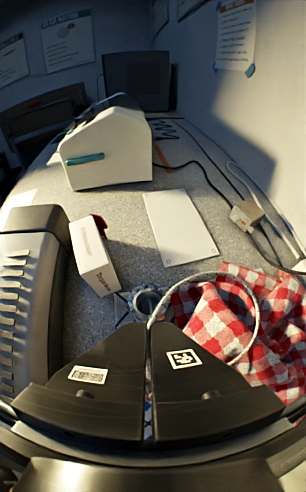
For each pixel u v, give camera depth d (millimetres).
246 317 143
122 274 233
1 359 88
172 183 362
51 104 1261
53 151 539
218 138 511
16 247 170
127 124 253
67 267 229
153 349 68
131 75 664
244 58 225
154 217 295
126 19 737
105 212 310
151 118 765
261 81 224
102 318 194
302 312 137
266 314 148
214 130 522
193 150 478
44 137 1557
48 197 351
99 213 309
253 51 184
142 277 230
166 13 423
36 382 92
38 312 136
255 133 323
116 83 697
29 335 116
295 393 83
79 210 316
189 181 368
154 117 767
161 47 777
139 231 280
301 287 142
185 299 192
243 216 261
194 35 355
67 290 216
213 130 529
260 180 356
